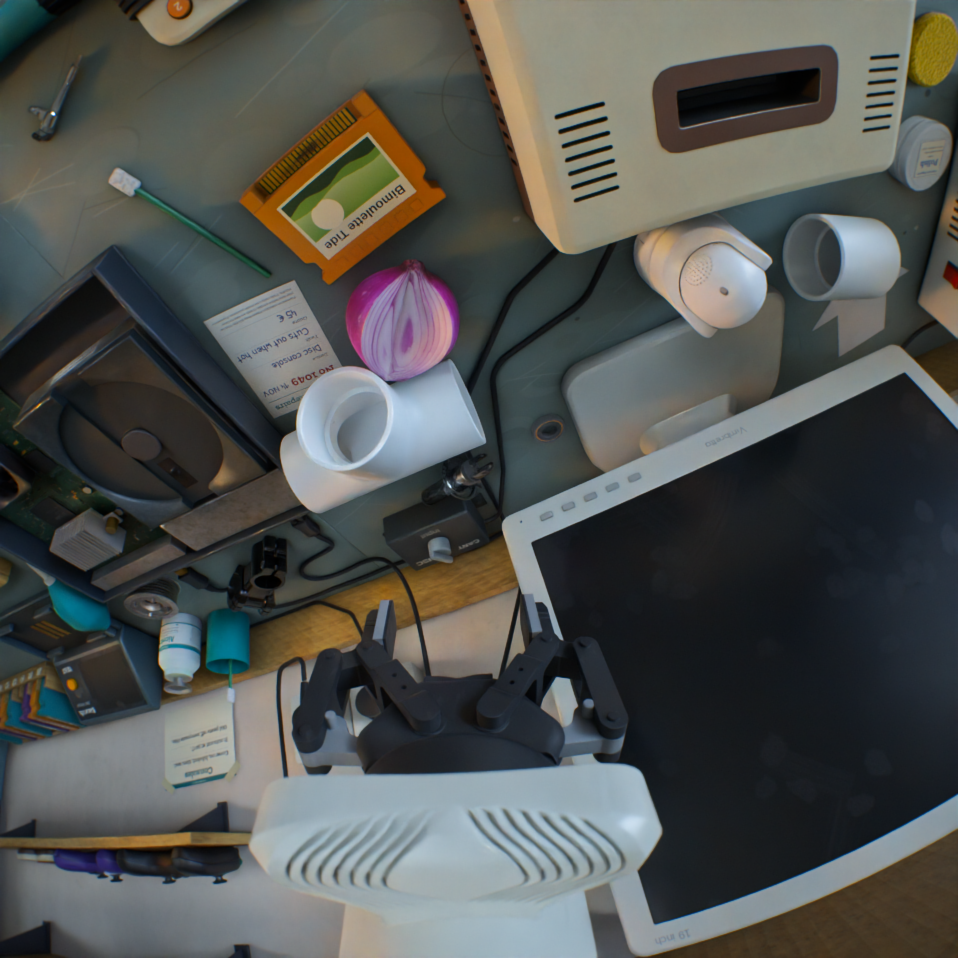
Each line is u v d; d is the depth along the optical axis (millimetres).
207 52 170
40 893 535
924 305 392
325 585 589
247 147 217
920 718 230
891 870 266
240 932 438
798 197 303
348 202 244
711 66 172
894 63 165
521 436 459
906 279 385
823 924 240
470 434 343
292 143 222
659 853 259
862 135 203
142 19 136
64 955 463
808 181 227
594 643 230
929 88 225
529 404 429
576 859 85
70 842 437
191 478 349
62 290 218
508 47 160
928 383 324
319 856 83
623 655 334
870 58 166
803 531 322
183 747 598
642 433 470
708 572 338
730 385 440
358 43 188
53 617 481
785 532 328
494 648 538
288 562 533
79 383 257
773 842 235
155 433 304
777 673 285
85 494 362
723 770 270
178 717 628
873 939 185
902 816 208
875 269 288
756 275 258
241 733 586
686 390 433
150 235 236
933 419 311
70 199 201
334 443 345
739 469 366
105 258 217
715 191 229
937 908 176
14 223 196
